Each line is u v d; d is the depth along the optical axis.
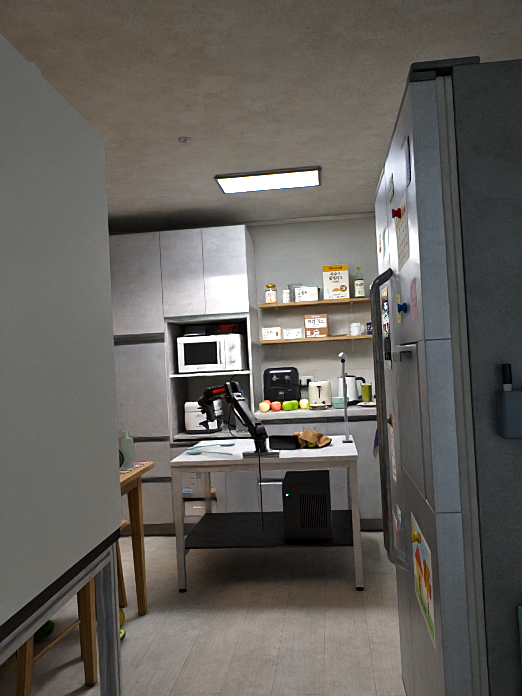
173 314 4.264
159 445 4.260
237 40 2.091
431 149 1.177
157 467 4.259
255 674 2.316
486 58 2.313
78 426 1.357
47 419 1.207
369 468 4.089
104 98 2.482
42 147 1.252
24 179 1.166
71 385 1.331
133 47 2.101
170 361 4.329
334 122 2.860
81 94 2.435
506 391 1.111
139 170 3.403
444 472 1.163
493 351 1.157
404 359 1.476
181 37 2.053
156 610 2.979
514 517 1.147
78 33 1.996
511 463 1.149
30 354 1.151
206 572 3.488
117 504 1.578
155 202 4.076
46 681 2.346
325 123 2.867
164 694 2.208
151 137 2.927
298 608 2.913
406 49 2.213
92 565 1.432
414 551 1.507
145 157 3.199
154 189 3.779
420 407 1.268
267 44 2.127
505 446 1.151
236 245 4.221
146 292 4.290
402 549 1.797
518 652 1.142
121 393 4.298
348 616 2.793
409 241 1.301
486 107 1.166
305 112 2.727
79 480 1.346
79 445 1.356
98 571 1.467
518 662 1.142
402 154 1.335
